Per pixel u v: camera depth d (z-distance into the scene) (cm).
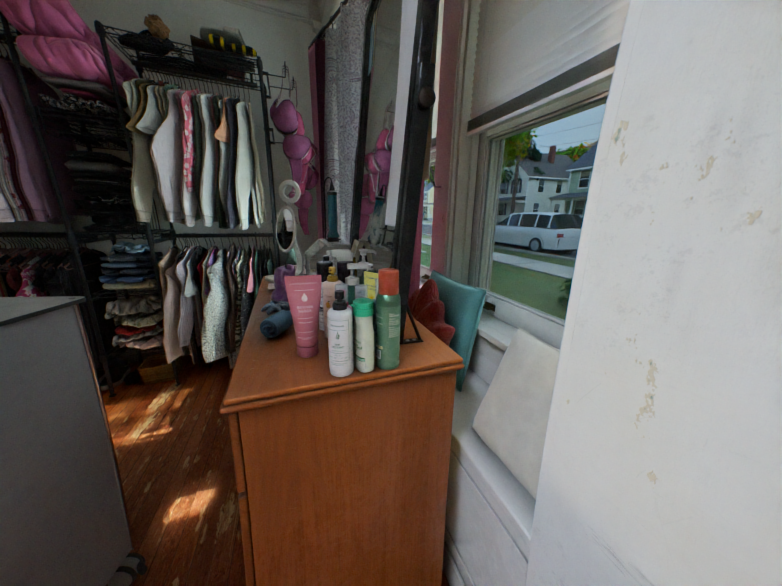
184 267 171.1
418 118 55.0
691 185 22.7
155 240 168.4
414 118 55.1
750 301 20.5
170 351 173.0
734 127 20.7
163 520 107.2
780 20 18.8
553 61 75.2
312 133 217.6
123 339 170.9
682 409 24.2
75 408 72.8
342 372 52.3
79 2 167.1
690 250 22.9
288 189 221.2
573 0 70.3
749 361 20.7
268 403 47.6
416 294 109.0
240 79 187.6
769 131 19.4
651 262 25.2
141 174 151.5
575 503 34.1
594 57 65.2
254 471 52.1
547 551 38.7
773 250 19.5
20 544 63.4
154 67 160.8
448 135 114.3
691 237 22.8
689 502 24.5
